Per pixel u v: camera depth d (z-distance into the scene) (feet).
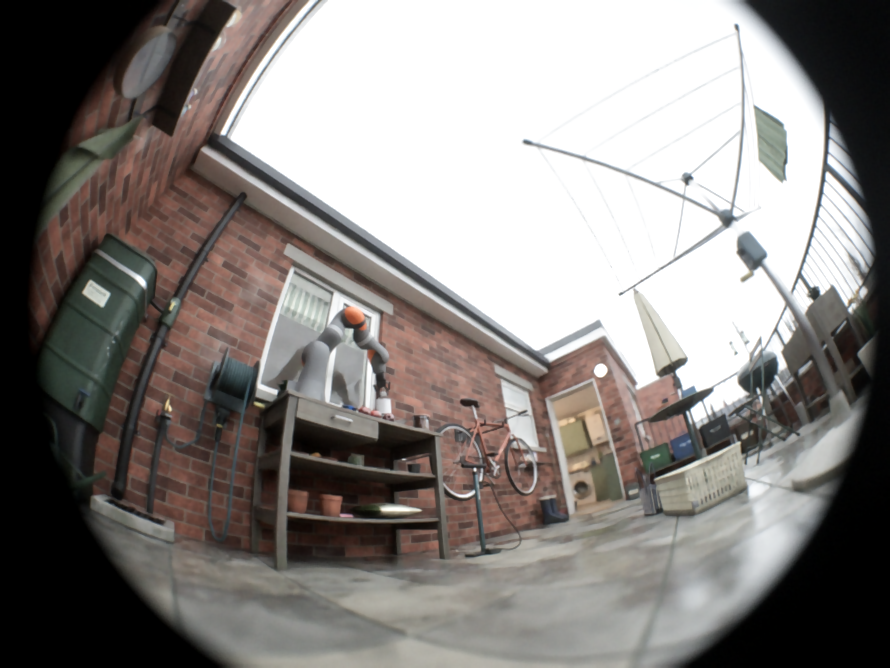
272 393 5.330
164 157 3.685
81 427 1.474
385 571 3.450
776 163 2.424
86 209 1.789
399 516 4.955
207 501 3.284
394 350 9.104
